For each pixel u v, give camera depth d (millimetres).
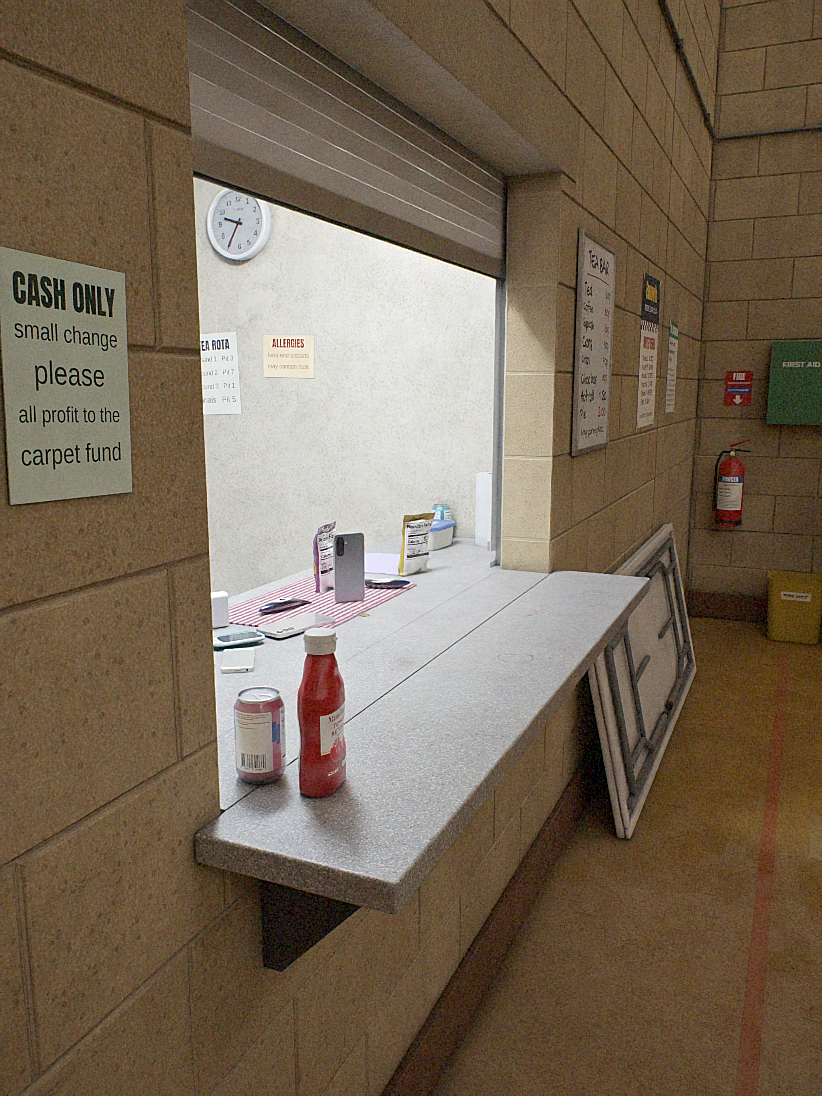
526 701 1431
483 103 1685
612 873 2591
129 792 914
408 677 1554
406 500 3046
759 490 5225
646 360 3545
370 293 2970
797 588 4840
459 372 2888
